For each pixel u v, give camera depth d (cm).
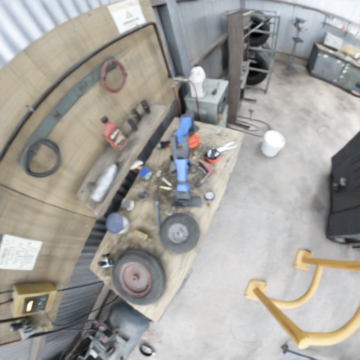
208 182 97.0
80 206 71.1
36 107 32.0
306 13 136.0
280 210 151.0
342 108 183.5
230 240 152.4
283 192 158.9
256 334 91.2
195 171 102.8
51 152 47.9
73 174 62.0
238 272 133.9
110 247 91.6
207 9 113.9
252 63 267.7
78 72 44.1
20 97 27.8
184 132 69.9
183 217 83.4
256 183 173.5
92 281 111.3
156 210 94.3
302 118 197.7
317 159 161.7
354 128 157.8
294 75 257.3
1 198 30.0
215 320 112.7
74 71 42.3
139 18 51.6
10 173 32.6
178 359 91.7
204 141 112.5
